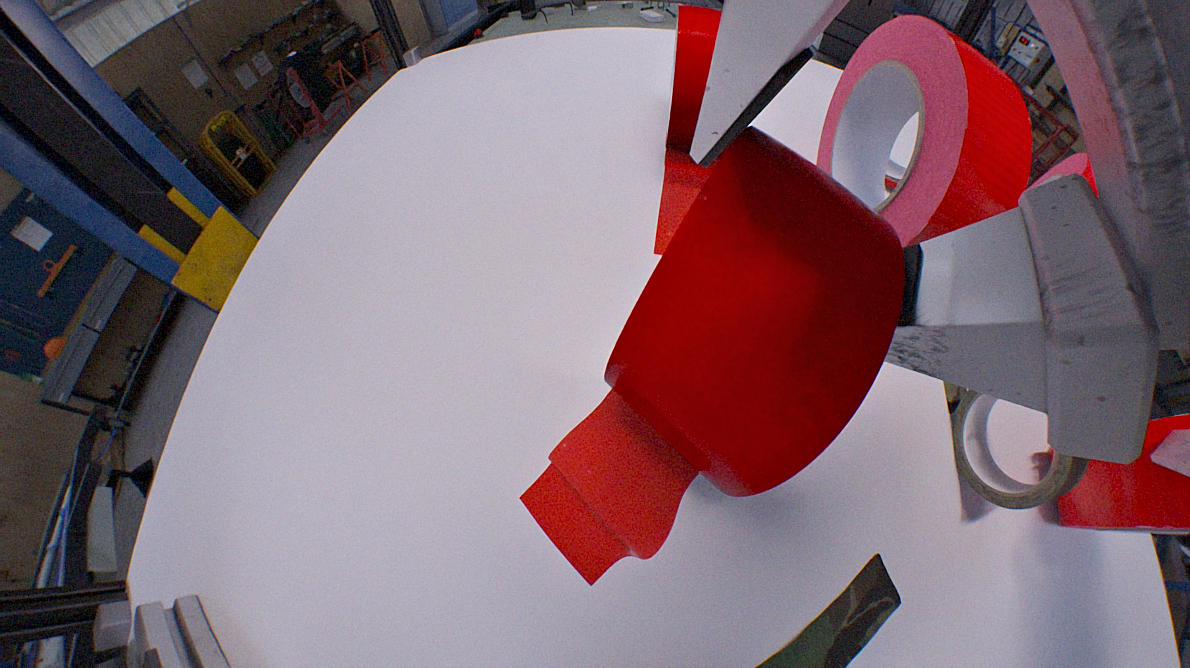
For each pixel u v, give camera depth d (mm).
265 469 72
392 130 260
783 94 244
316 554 56
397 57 393
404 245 161
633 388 57
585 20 946
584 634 56
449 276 145
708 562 68
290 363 113
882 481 66
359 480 83
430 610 56
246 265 171
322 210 198
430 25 3451
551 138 207
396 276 148
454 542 74
